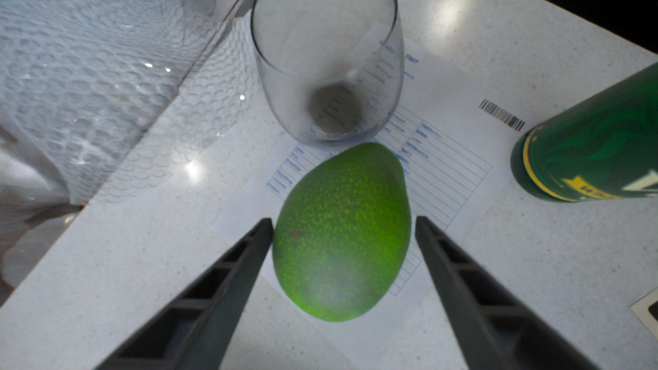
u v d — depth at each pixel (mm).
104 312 201
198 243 199
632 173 104
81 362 196
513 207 173
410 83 197
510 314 53
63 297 207
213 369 58
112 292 202
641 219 162
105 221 214
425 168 185
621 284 158
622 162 105
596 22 437
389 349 169
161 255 202
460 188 180
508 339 57
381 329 172
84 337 199
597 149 112
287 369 176
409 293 173
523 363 56
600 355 153
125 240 208
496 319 54
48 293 210
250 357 180
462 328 60
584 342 156
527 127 180
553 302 161
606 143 108
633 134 98
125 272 204
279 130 206
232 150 209
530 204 172
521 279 166
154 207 210
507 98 185
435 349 166
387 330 171
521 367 56
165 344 60
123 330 196
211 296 74
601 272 160
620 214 164
